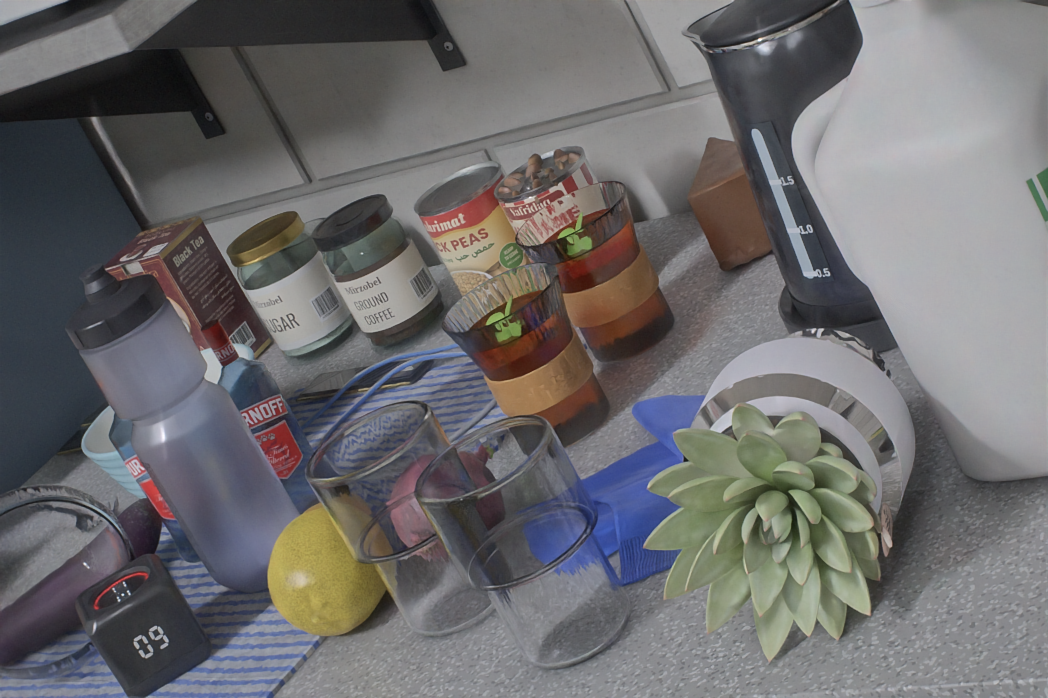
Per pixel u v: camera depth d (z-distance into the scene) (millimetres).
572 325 1850
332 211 2172
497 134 2026
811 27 1499
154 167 2257
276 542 1556
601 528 1484
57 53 1620
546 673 1395
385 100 2065
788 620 1293
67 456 2141
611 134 1962
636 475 1547
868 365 1329
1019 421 1302
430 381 1875
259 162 2183
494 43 1970
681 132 1925
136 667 1601
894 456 1300
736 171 1766
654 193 1974
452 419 1787
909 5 1253
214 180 2226
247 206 2233
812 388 1294
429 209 1892
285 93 2119
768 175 1551
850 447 1277
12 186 2185
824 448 1264
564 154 1854
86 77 2082
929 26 1254
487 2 1949
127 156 2267
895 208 1265
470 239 1880
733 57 1524
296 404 1970
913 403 1475
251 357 1872
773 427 1272
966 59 1240
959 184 1237
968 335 1287
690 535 1288
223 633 1644
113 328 1593
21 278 2179
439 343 1951
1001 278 1256
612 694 1340
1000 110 1222
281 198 2204
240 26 1824
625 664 1362
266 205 2215
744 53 1516
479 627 1485
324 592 1523
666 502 1491
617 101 1940
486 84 1998
